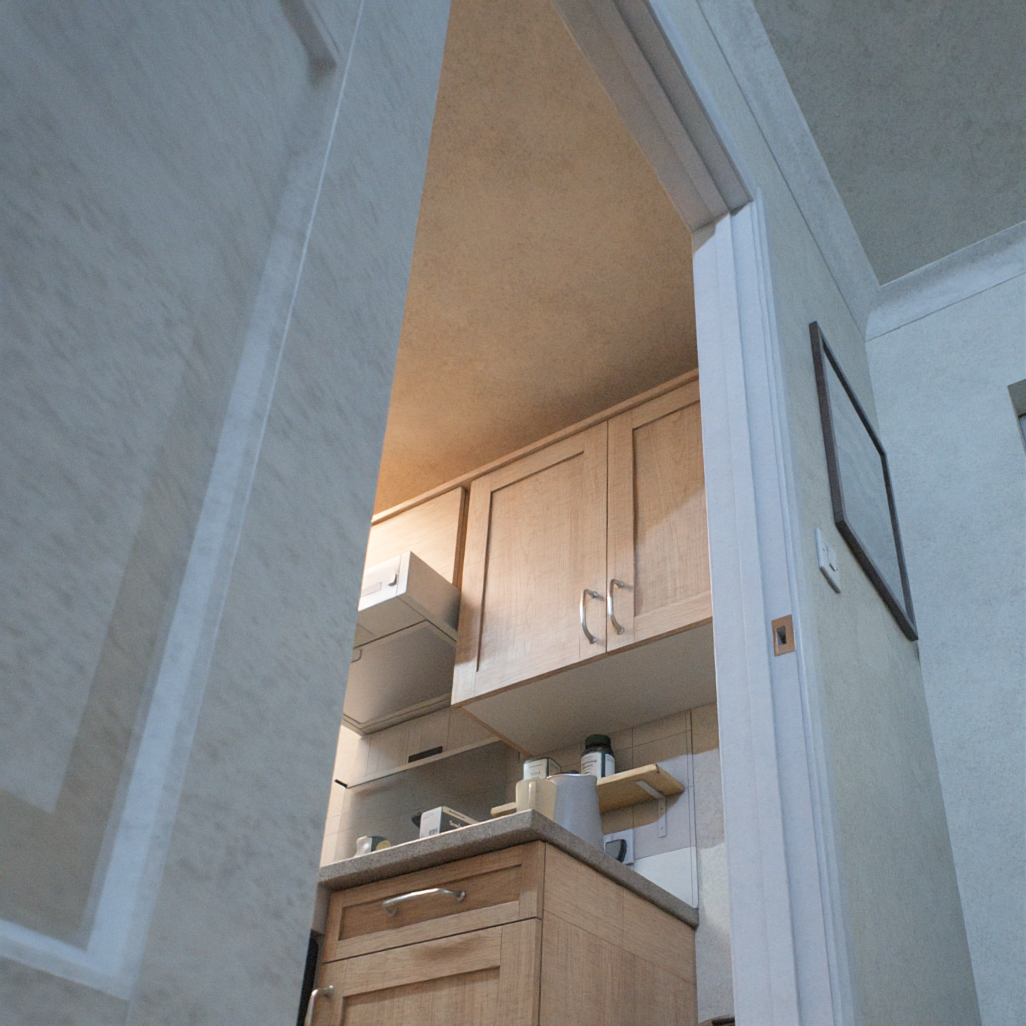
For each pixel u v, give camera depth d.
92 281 0.425
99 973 0.372
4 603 0.358
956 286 2.658
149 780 0.417
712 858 2.313
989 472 2.379
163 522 0.450
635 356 2.755
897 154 2.396
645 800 2.456
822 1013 1.224
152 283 0.462
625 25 1.695
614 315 2.641
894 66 2.227
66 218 0.416
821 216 2.501
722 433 1.742
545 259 2.499
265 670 0.494
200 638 0.455
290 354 0.560
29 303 0.390
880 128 2.343
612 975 1.909
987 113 2.317
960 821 2.057
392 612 2.577
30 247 0.394
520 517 2.677
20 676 0.360
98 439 0.414
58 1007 0.350
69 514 0.393
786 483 1.634
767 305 1.843
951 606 2.278
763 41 2.172
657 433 2.543
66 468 0.395
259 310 0.554
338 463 0.593
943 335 2.630
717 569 1.615
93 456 0.410
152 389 0.451
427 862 1.913
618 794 2.426
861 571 1.987
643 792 2.418
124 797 0.409
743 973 1.298
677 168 1.920
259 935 0.459
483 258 2.493
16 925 0.351
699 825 2.369
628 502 2.476
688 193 1.963
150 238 0.465
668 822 2.406
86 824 0.384
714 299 1.908
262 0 0.598
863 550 1.957
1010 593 2.218
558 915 1.806
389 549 2.903
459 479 2.853
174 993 0.403
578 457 2.661
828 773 1.404
